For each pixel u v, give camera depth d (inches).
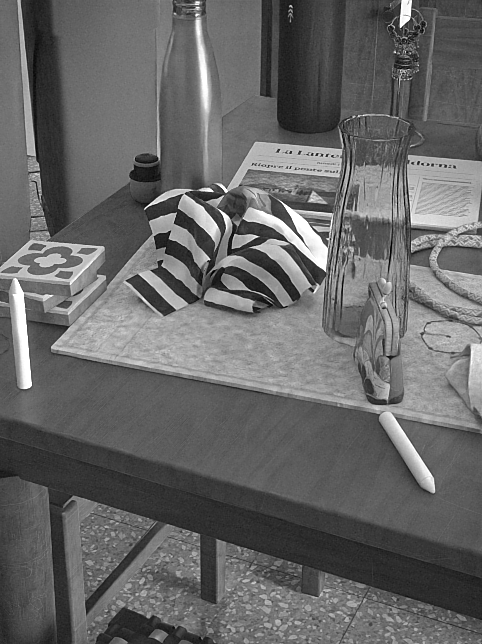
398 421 40.13
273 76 114.43
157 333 44.86
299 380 42.03
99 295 47.25
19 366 41.20
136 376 42.49
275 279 46.28
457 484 37.10
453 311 45.84
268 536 40.58
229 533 41.29
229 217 48.56
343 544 39.32
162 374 42.62
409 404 40.73
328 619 75.11
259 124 65.39
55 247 47.09
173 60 50.32
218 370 42.57
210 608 75.89
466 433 39.54
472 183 57.59
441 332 45.07
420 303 47.11
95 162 98.50
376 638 73.69
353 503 36.23
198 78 50.39
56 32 92.57
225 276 46.81
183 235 47.18
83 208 100.40
